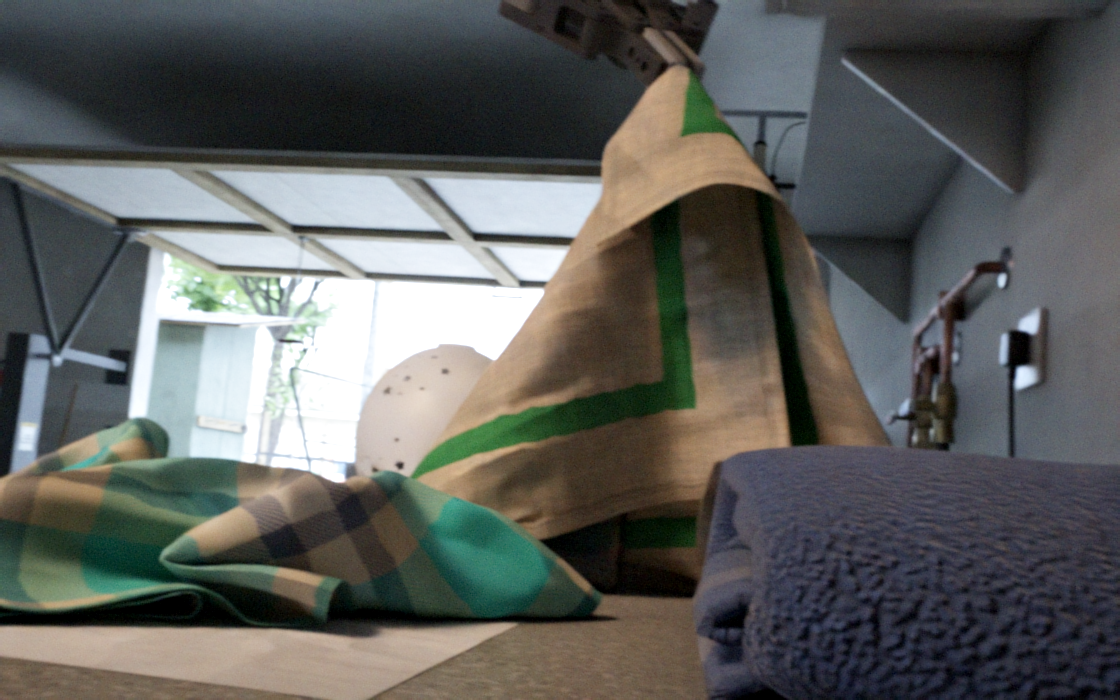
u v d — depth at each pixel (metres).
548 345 0.481
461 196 4.206
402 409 0.663
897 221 2.115
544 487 0.472
